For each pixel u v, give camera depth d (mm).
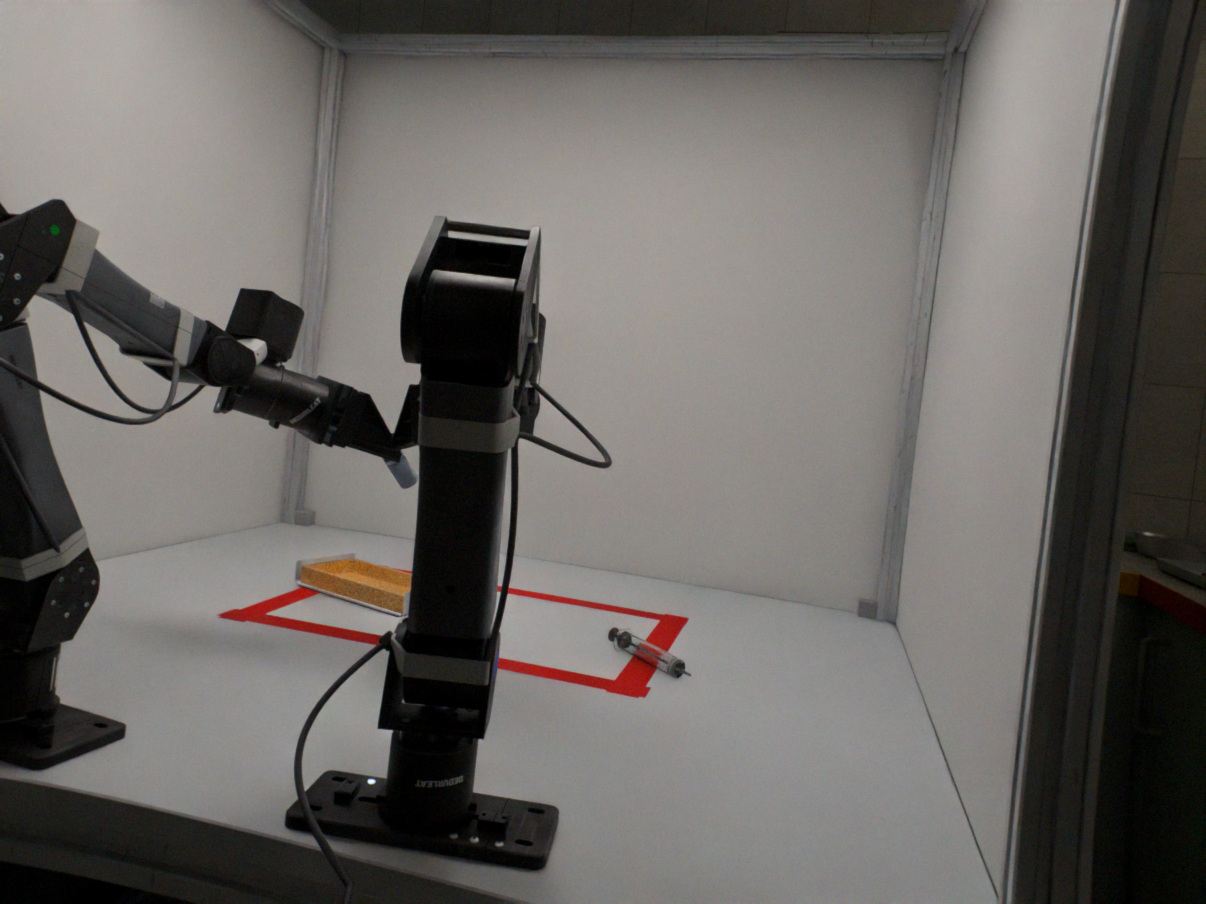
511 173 1655
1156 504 1997
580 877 606
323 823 625
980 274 1014
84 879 1638
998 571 748
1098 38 643
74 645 953
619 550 1604
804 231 1519
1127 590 1458
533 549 1646
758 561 1541
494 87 1663
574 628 1207
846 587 1504
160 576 1261
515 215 1653
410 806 624
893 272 1483
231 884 644
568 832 664
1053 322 662
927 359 1425
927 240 1441
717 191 1557
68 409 1233
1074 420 489
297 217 1692
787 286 1526
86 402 1261
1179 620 1352
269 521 1715
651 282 1587
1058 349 639
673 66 1576
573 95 1623
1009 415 774
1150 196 480
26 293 681
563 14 2357
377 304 1727
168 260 1382
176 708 815
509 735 828
